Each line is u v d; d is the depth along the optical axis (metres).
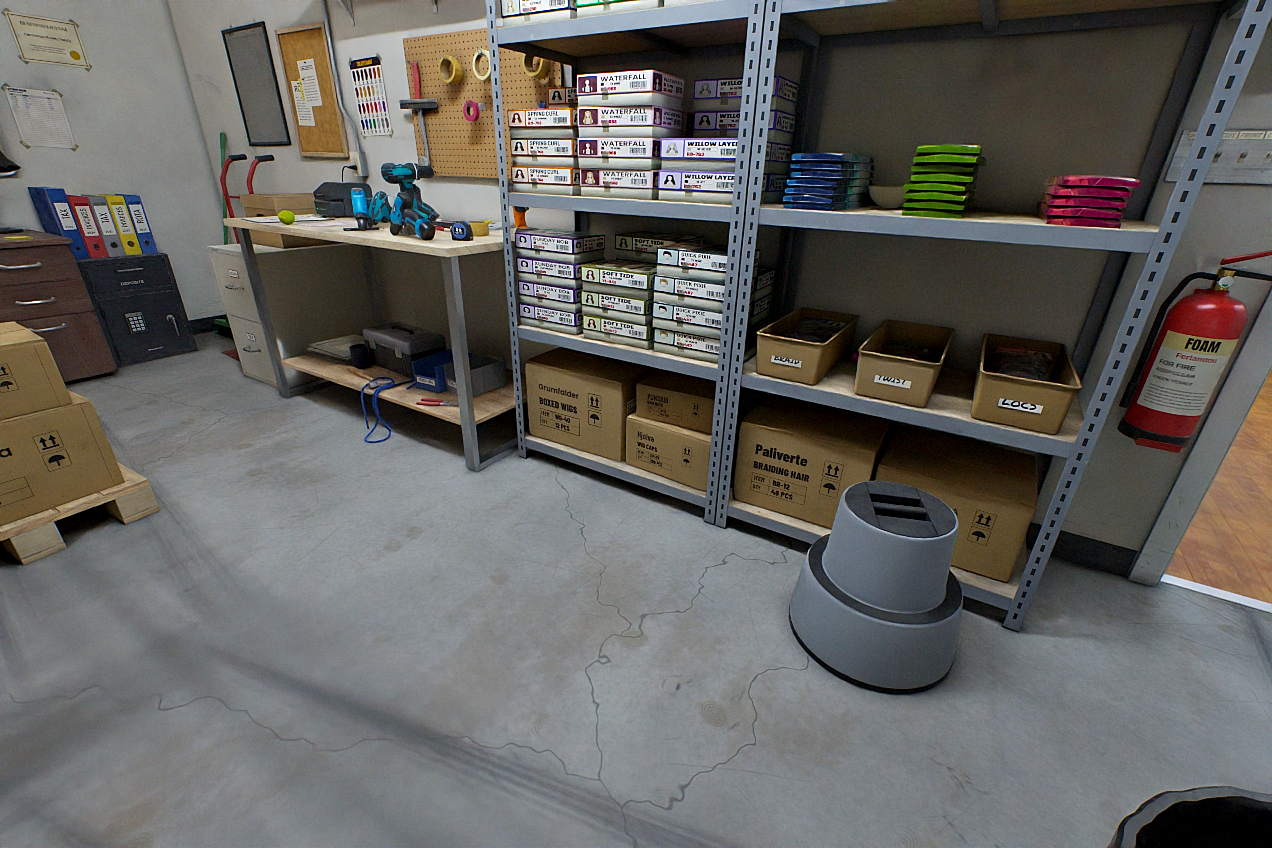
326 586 1.635
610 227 2.310
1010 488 1.541
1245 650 1.502
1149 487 1.656
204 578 1.652
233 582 1.640
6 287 2.695
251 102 3.277
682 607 1.594
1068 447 1.327
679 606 1.598
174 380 3.100
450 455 2.388
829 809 1.098
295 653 1.410
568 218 2.403
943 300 1.769
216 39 3.253
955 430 1.445
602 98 1.672
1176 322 1.395
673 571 1.736
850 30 1.607
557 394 2.199
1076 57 1.425
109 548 1.766
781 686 1.358
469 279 2.845
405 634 1.476
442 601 1.591
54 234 3.071
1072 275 1.580
